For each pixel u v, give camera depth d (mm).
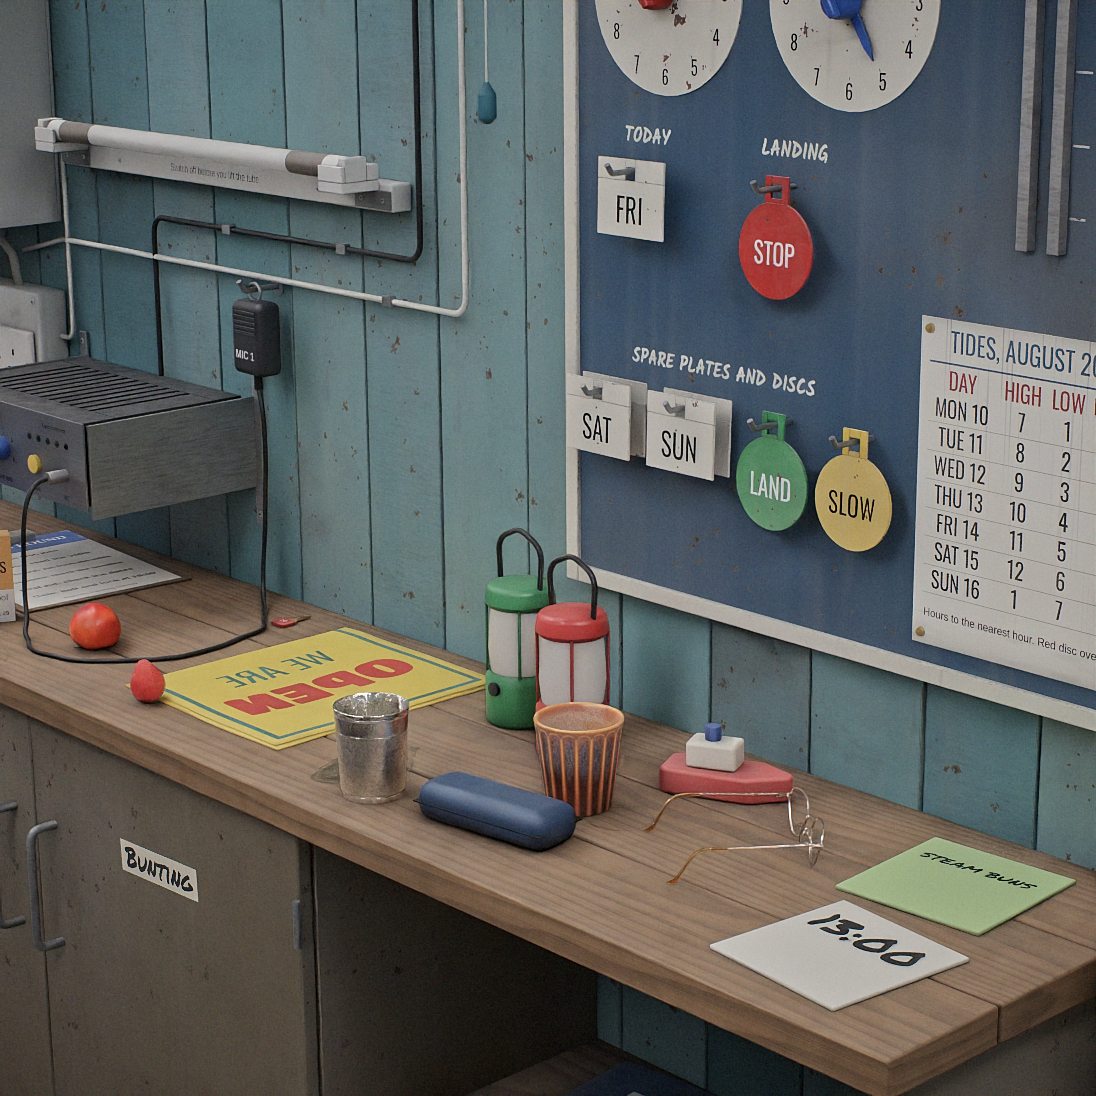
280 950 2463
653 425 2434
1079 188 2059
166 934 2619
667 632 2553
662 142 2404
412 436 2803
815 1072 2512
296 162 2742
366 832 2296
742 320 2370
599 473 2559
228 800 2454
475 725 2576
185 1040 2631
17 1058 2925
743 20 2298
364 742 2342
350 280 2833
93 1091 2802
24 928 2851
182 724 2587
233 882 2503
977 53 2110
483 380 2694
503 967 2632
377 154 2755
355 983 2492
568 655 2436
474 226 2658
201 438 2966
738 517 2423
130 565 3159
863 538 2272
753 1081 2584
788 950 2031
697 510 2463
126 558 3191
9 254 3305
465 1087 2627
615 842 2267
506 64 2573
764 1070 2568
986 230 2138
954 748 2296
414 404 2789
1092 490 2105
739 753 2369
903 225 2204
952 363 2190
